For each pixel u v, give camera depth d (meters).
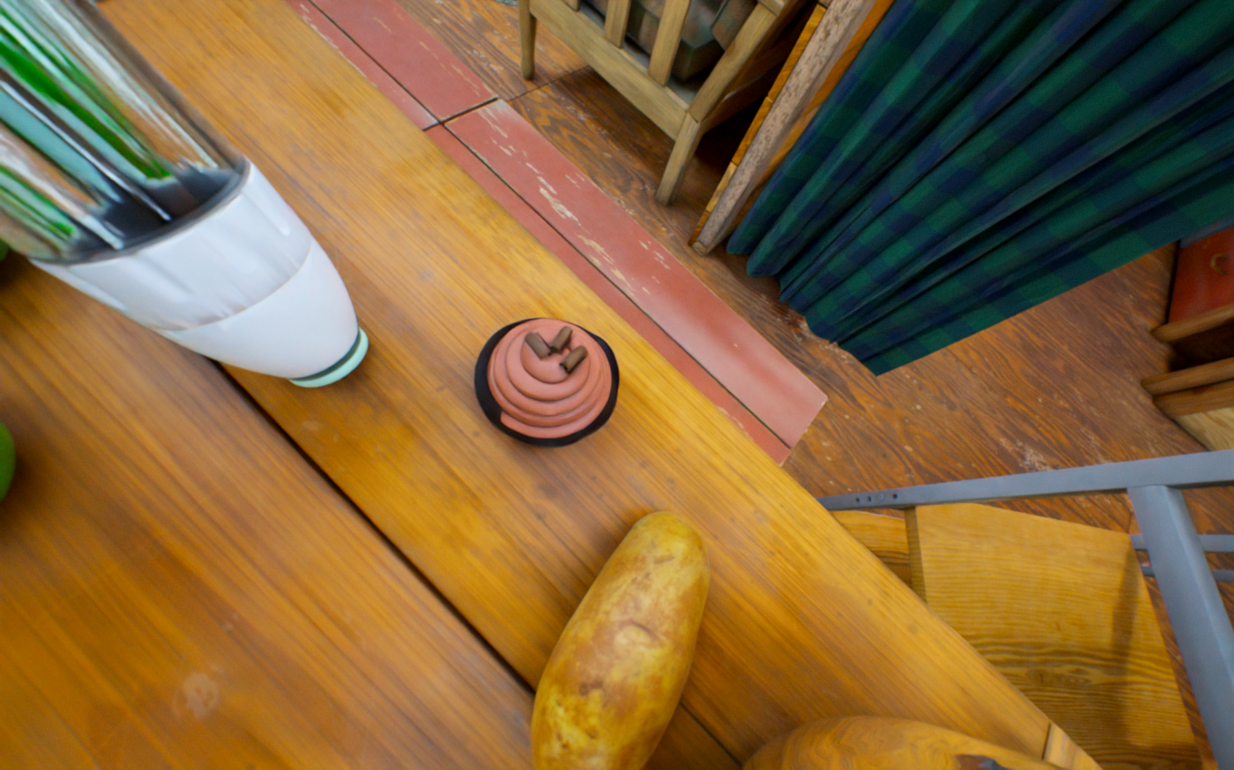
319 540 0.170
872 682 0.207
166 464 0.166
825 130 0.804
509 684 0.170
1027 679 0.527
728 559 0.210
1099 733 0.526
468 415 0.203
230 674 0.150
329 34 0.639
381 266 0.218
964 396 1.340
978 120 0.640
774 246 1.043
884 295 0.966
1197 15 0.472
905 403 1.265
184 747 0.141
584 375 0.165
